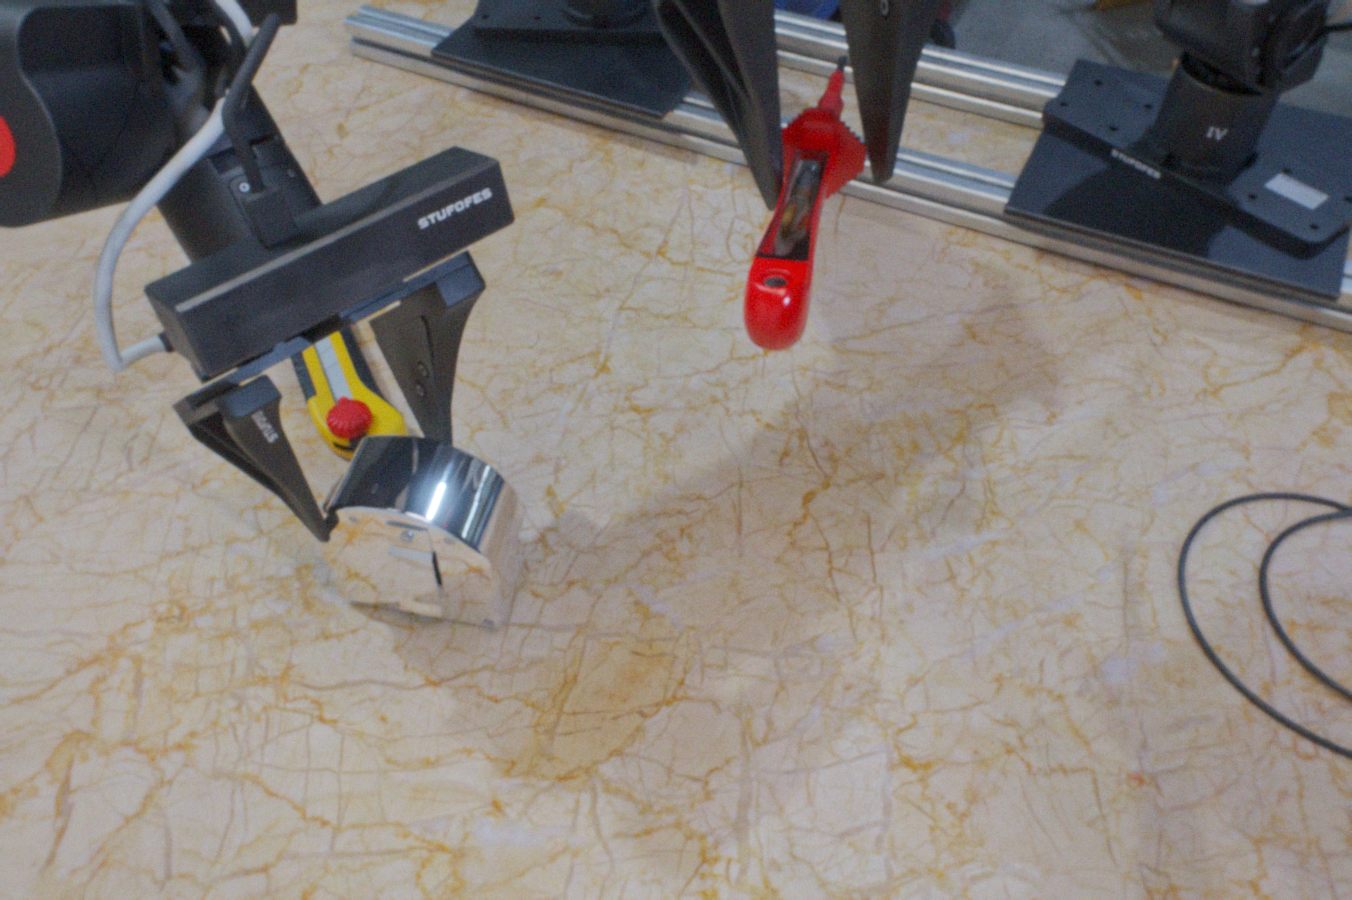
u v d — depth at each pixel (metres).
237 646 0.531
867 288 0.697
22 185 0.352
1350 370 0.645
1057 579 0.552
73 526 0.579
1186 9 0.622
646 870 0.459
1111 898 0.451
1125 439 0.612
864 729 0.500
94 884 0.458
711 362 0.655
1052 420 0.622
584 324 0.678
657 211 0.751
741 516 0.579
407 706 0.509
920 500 0.585
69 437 0.620
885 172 0.376
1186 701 0.508
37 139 0.344
